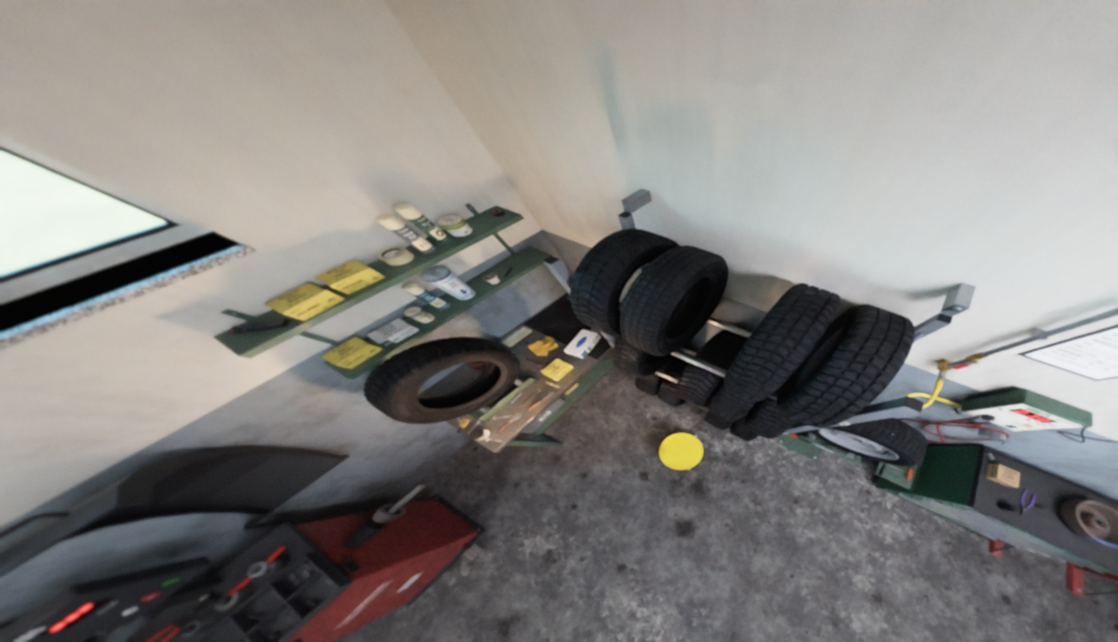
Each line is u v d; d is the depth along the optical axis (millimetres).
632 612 1814
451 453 2303
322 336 1207
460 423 1645
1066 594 1903
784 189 797
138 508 1046
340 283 1045
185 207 797
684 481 2243
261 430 1233
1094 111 448
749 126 695
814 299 796
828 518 2121
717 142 766
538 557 1960
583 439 2409
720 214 985
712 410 1499
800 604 1851
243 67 746
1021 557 2011
